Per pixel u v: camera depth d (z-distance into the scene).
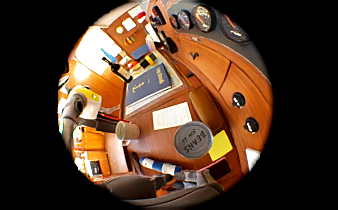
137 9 0.286
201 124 0.110
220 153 0.124
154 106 0.300
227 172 0.080
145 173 0.187
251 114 0.056
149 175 0.178
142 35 0.711
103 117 0.514
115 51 1.820
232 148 0.111
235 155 0.099
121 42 0.680
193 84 0.261
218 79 0.131
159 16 0.115
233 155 0.103
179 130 0.123
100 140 1.636
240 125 0.092
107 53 1.226
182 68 0.320
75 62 0.366
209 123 0.155
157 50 0.564
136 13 0.342
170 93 0.291
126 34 0.598
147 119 0.289
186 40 0.150
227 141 0.129
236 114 0.103
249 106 0.059
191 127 0.116
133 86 0.404
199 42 0.108
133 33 0.624
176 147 0.111
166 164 0.166
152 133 0.254
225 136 0.138
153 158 0.209
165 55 0.451
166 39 0.223
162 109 0.276
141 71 0.467
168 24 0.147
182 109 0.242
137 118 0.316
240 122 0.091
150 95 0.319
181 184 0.052
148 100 0.328
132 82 0.433
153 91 0.306
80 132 1.206
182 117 0.231
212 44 0.079
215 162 0.120
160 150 0.214
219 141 0.142
